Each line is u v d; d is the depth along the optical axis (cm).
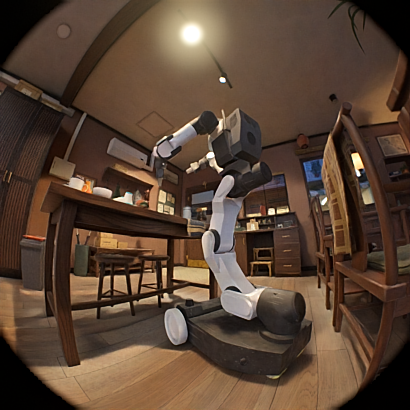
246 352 40.9
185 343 65.1
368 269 38.0
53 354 28.9
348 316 42.9
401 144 170.3
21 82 85.6
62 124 183.6
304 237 257.4
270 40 124.4
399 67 7.3
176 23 109.3
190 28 110.5
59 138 180.8
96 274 181.8
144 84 187.6
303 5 71.3
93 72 149.8
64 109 177.1
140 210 73.0
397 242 80.3
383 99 147.4
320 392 20.4
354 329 33.2
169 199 395.3
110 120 248.7
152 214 79.2
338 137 45.0
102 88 179.8
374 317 49.2
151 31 114.8
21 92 86.1
